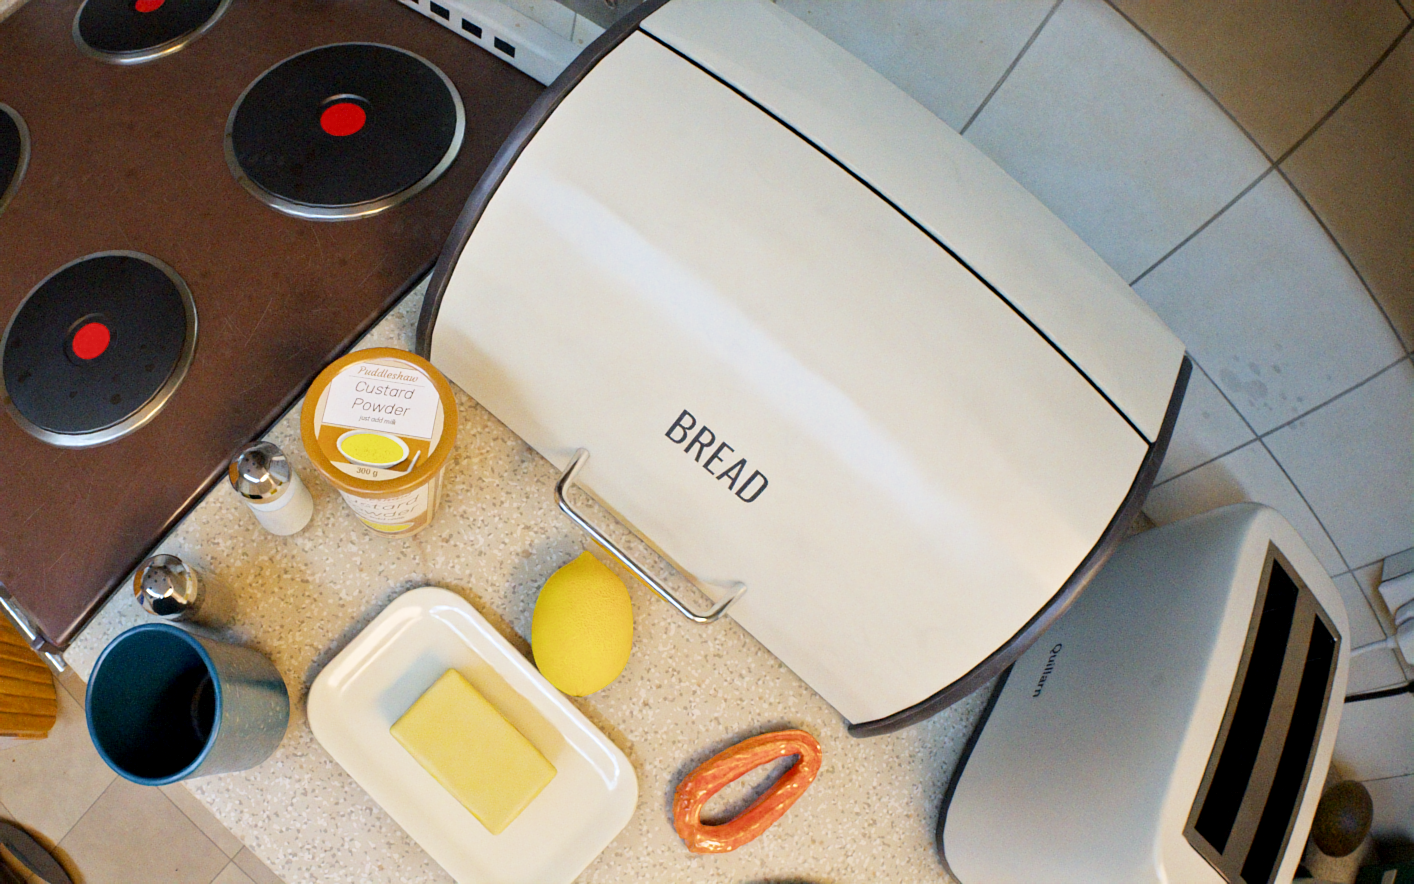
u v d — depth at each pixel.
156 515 0.498
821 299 0.361
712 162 0.372
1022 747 0.400
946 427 0.349
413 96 0.589
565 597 0.433
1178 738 0.286
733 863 0.444
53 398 0.510
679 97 0.378
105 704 0.374
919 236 0.358
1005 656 0.354
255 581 0.483
